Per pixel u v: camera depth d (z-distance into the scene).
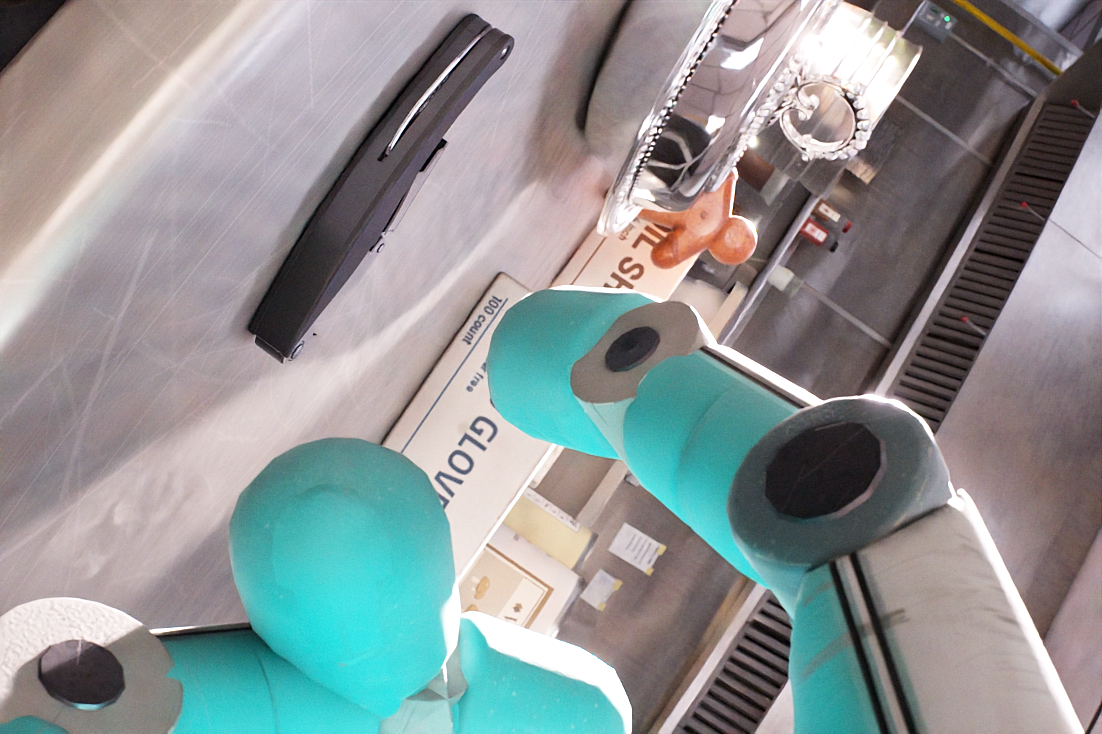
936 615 0.074
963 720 0.065
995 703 0.066
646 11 0.413
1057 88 4.559
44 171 0.163
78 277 0.170
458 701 0.115
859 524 0.085
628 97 0.446
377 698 0.106
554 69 0.389
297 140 0.221
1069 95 4.542
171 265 0.202
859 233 4.602
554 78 0.399
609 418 0.124
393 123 0.257
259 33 0.177
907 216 4.647
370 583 0.096
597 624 4.091
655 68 0.424
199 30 0.172
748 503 0.094
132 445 0.241
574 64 0.414
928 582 0.076
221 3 0.173
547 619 0.818
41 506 0.211
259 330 0.265
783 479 0.093
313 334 0.284
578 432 0.136
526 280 0.695
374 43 0.224
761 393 0.108
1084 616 2.906
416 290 0.420
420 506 0.103
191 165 0.184
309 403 0.376
